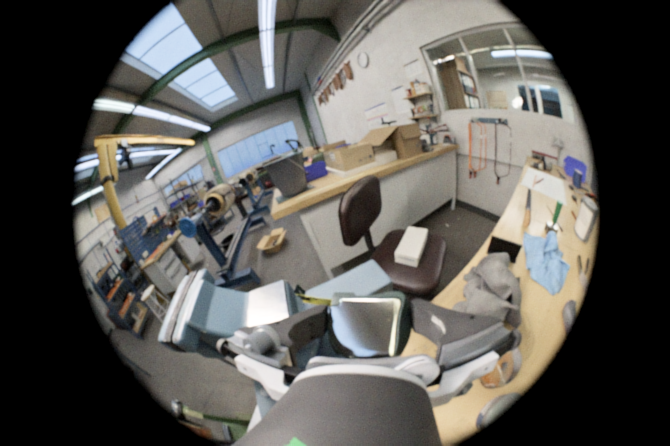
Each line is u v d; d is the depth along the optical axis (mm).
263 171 6689
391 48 1318
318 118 5339
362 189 728
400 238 896
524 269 144
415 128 1077
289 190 1042
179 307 102
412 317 104
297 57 3182
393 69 1567
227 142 5891
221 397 304
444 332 58
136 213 2932
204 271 173
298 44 2500
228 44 1282
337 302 134
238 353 51
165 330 65
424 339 165
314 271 1532
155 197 4527
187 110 2837
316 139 7067
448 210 1705
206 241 1249
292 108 6448
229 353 53
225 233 3299
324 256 1181
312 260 1697
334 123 4395
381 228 1288
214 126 5274
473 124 1042
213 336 101
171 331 66
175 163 4967
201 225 1252
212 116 4497
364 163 1153
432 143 1503
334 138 4941
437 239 776
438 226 1533
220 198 1695
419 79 1331
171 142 2601
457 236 1289
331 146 3246
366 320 109
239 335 64
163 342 50
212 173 6061
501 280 123
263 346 52
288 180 1001
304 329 97
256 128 6205
